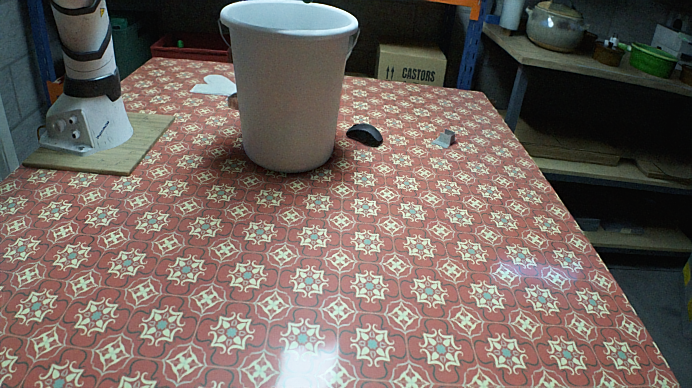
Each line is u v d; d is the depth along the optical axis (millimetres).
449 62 2104
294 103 792
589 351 581
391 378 518
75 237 652
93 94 811
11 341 479
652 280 1970
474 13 1547
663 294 1889
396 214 810
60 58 1854
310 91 790
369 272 669
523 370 546
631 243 1957
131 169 818
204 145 948
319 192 842
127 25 1700
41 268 586
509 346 577
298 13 949
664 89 1506
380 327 581
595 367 558
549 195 940
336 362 528
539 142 1785
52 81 1625
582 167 1775
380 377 517
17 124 1587
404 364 537
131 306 558
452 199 878
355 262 684
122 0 1901
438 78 1708
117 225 690
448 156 1041
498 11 1983
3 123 1481
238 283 618
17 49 1537
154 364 492
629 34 2031
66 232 658
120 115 883
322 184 868
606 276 724
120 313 545
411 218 804
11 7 1464
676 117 2205
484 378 531
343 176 905
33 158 807
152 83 1226
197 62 1421
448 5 1927
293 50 735
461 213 838
